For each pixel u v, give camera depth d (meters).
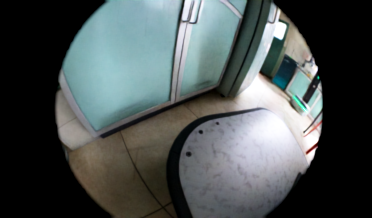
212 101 0.684
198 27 0.268
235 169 0.120
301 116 1.010
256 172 0.115
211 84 0.603
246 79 0.574
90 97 0.174
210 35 0.326
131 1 0.098
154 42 0.221
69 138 0.168
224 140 0.160
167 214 0.179
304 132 0.625
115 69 0.193
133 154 0.320
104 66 0.166
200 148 0.142
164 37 0.228
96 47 0.121
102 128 0.252
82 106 0.162
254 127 0.197
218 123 0.187
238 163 0.128
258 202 0.072
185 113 0.548
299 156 0.133
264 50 0.516
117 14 0.103
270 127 0.208
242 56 0.485
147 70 0.266
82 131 0.223
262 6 0.220
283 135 0.192
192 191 0.092
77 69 0.108
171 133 0.436
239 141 0.162
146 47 0.216
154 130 0.428
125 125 0.384
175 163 0.118
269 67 2.133
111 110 0.251
